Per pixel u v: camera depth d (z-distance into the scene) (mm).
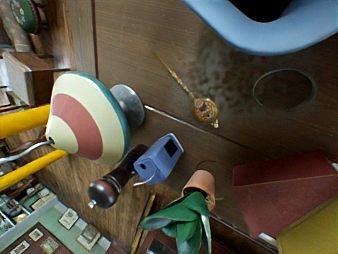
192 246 198
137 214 2139
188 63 212
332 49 146
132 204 2075
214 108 221
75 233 3355
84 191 2699
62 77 197
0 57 1853
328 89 159
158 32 212
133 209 2128
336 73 151
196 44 197
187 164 297
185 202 208
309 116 176
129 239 2725
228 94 205
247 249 1414
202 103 225
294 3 87
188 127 258
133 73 261
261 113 198
